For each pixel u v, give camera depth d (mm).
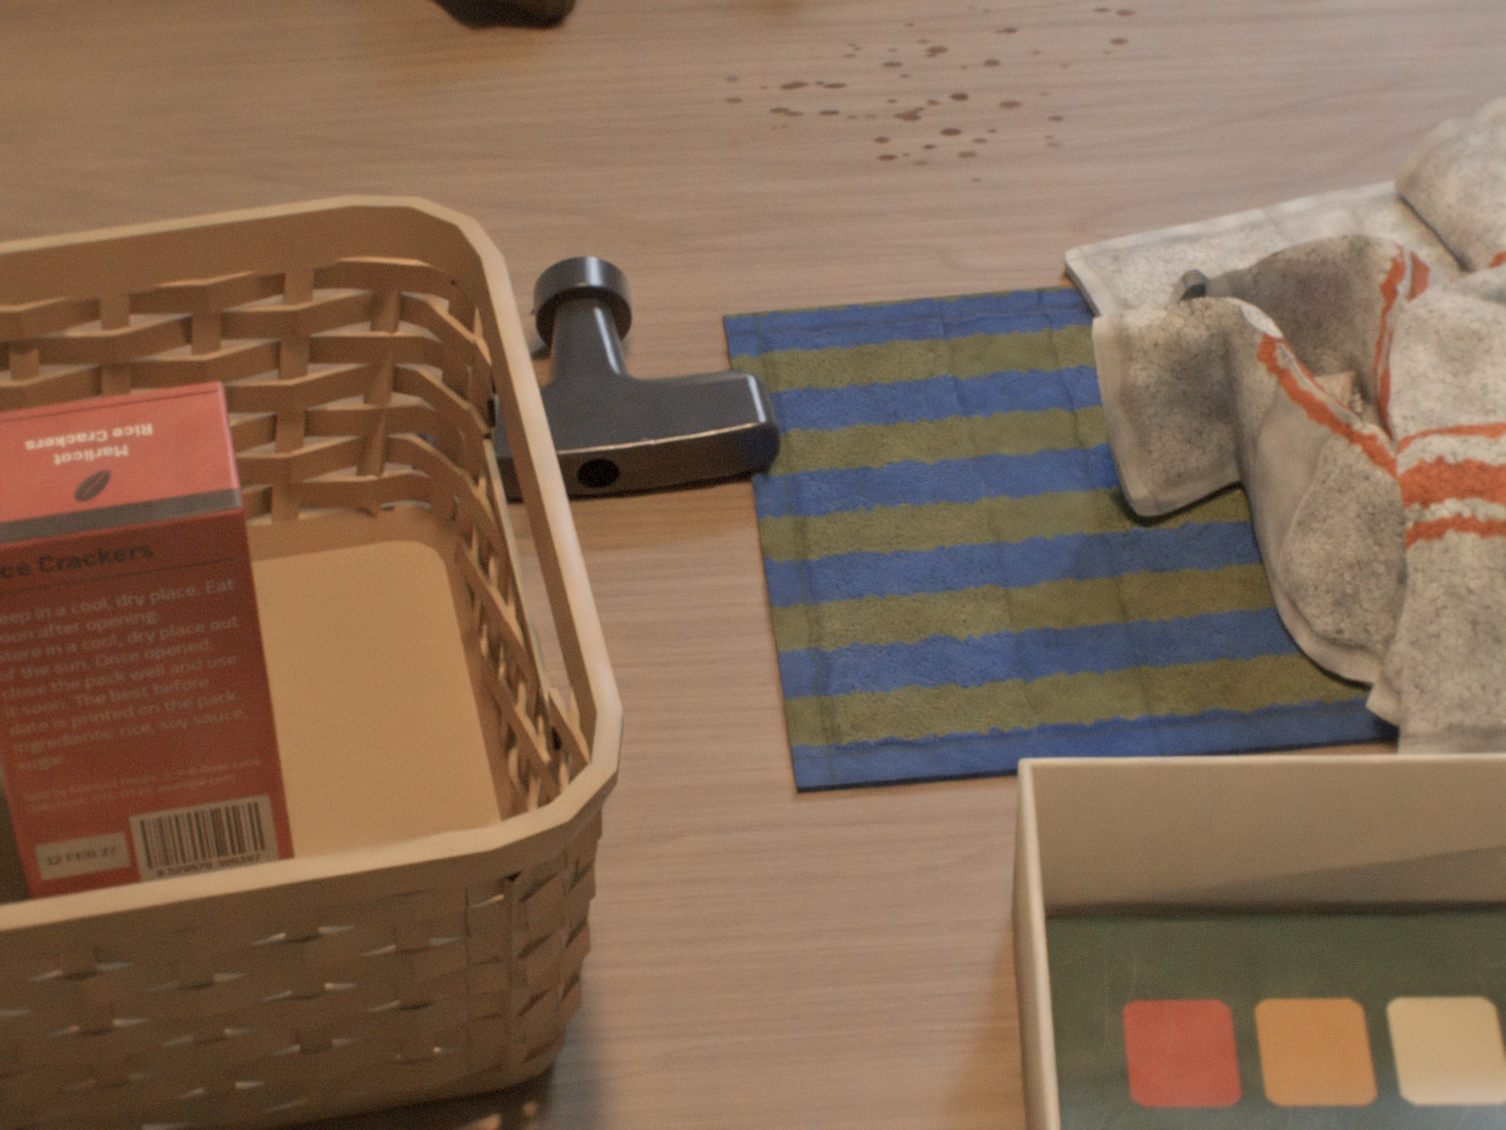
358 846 863
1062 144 1074
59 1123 780
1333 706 894
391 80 1103
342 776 881
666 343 1007
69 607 787
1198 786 816
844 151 1073
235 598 795
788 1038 821
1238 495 953
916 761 882
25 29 1127
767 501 954
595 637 775
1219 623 917
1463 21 1118
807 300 1021
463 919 754
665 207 1054
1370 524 883
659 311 1018
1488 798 819
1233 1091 799
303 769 883
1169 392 929
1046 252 1035
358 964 758
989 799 876
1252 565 933
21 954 728
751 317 1011
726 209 1053
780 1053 818
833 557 937
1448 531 852
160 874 847
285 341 907
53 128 1087
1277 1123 792
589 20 1126
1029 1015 784
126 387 905
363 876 728
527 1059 803
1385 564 885
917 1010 827
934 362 995
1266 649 909
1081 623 917
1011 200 1054
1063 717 893
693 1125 803
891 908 850
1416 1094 798
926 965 837
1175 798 819
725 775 883
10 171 1072
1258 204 1050
